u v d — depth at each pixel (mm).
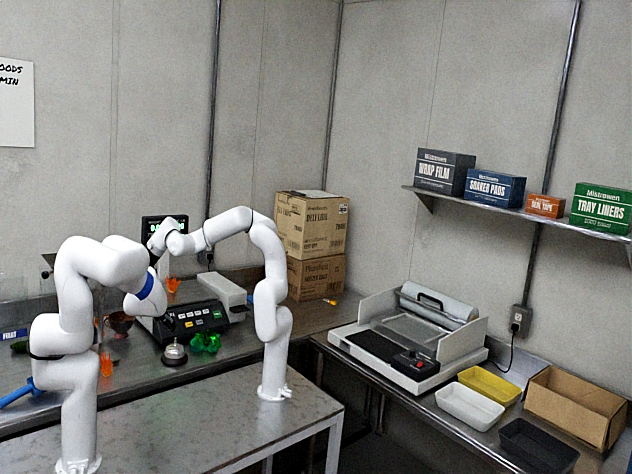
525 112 2188
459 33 2418
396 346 2188
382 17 2784
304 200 2653
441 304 2305
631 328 1912
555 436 1792
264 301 1725
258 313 1744
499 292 2328
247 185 2802
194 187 2566
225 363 2048
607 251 1963
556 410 1824
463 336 2162
